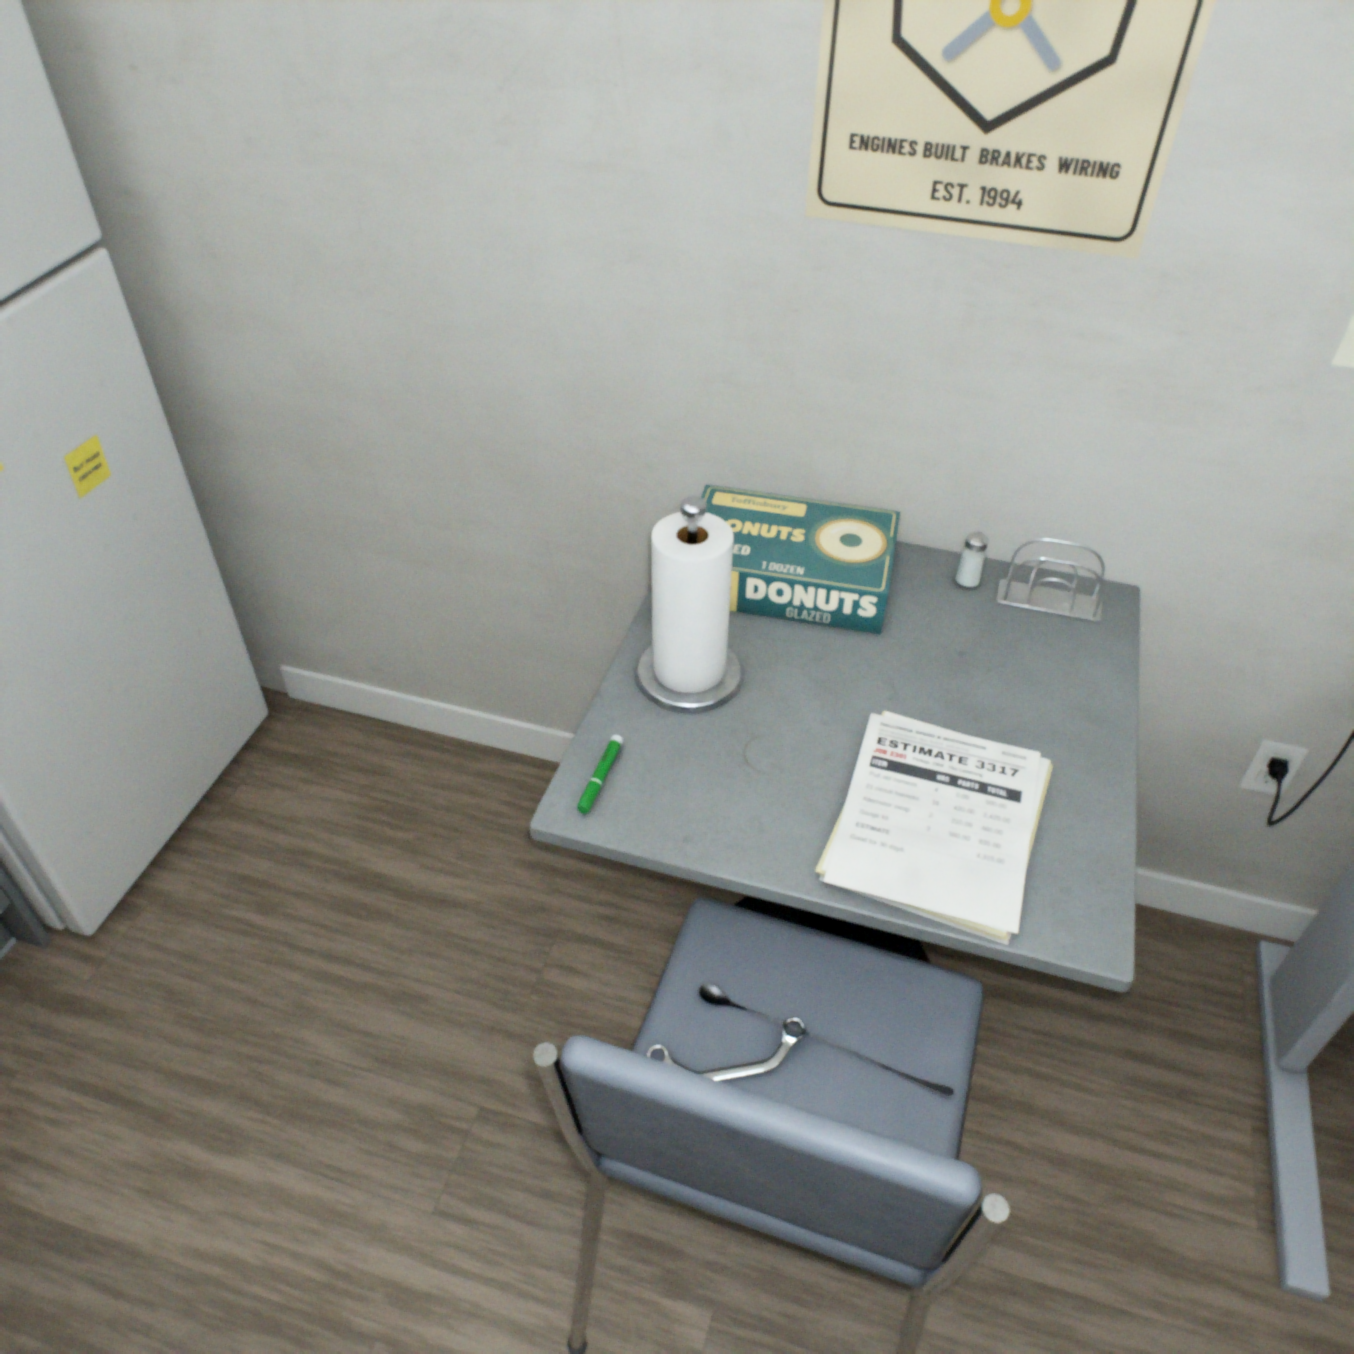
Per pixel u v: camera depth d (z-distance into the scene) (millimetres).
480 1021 1966
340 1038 1941
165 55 1596
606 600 2053
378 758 2407
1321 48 1194
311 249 1740
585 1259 1469
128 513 1892
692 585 1361
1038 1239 1712
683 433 1761
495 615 2169
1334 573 1589
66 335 1685
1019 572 1700
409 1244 1700
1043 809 1369
